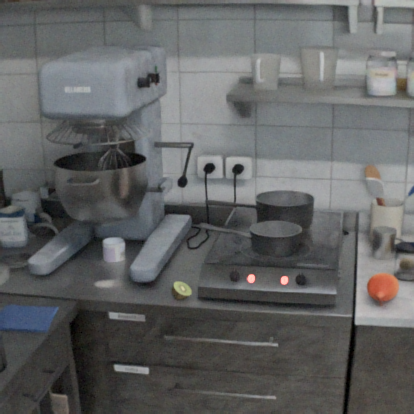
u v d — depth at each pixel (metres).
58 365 1.957
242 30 2.373
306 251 2.099
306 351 1.992
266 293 1.955
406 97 2.143
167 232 2.387
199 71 2.451
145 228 2.409
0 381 1.578
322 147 2.469
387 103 2.111
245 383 2.065
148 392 2.138
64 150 2.643
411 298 1.987
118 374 2.134
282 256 2.064
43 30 2.492
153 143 2.365
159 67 2.277
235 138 2.513
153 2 2.095
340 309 1.933
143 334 2.065
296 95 2.162
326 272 1.959
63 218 2.719
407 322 1.872
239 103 2.359
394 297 1.997
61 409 2.089
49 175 2.690
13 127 2.646
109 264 2.271
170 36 2.423
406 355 1.938
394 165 2.445
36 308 1.946
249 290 1.960
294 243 2.063
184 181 2.259
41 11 2.467
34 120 2.622
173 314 1.987
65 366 2.009
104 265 2.263
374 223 2.391
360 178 2.484
